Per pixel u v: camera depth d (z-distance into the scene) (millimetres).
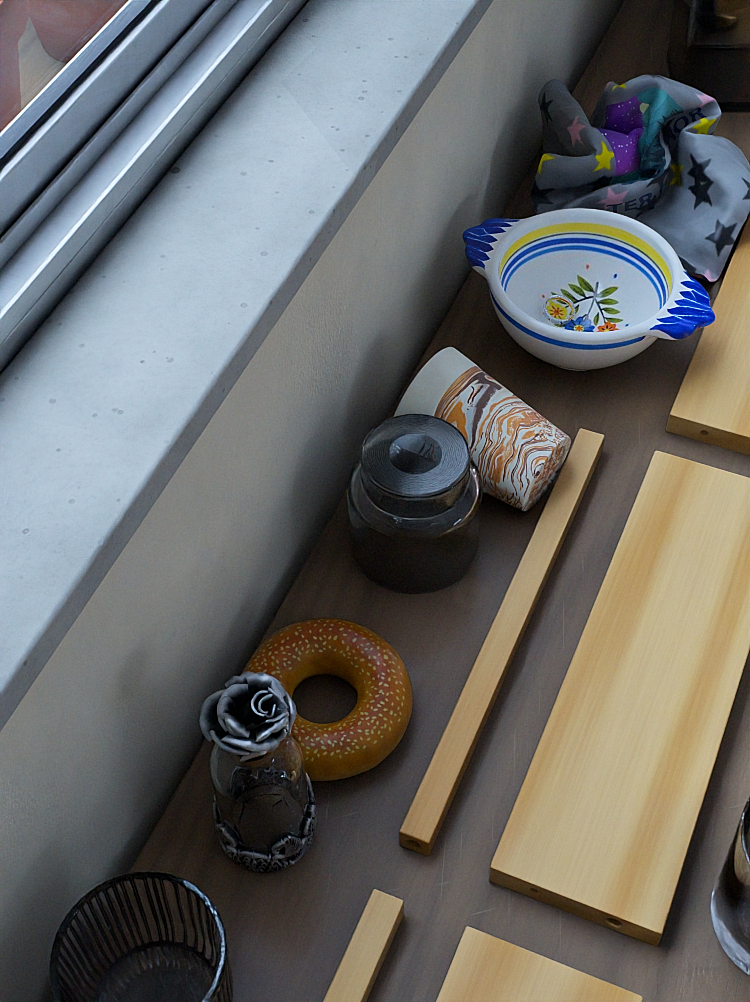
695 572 868
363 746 781
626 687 817
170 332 665
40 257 682
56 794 673
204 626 793
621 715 805
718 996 720
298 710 831
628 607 852
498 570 894
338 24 829
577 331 933
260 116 772
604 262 1028
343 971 713
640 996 702
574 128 1065
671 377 1000
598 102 1134
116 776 738
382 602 880
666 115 1051
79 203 708
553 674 844
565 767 784
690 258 1071
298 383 817
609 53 1257
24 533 589
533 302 1022
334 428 908
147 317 672
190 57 789
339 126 765
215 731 683
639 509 901
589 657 830
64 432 625
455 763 787
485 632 864
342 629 824
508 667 841
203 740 852
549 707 830
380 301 919
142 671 727
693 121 1095
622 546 882
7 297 665
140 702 738
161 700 765
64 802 685
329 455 916
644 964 731
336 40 818
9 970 685
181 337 663
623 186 1063
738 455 952
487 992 705
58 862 701
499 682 824
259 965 734
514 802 791
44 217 699
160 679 754
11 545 585
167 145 738
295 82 792
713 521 894
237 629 848
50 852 687
